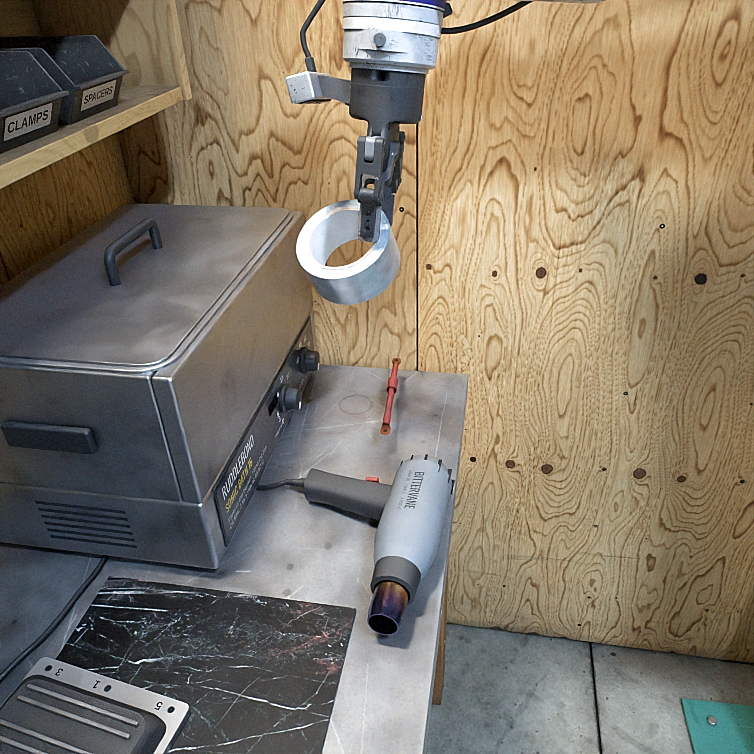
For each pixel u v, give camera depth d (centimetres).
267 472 92.1
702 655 154.0
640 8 87.0
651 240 103.4
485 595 156.0
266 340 86.2
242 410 79.5
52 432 66.4
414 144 101.8
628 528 136.7
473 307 115.3
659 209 100.6
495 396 124.7
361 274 68.8
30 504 75.0
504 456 132.2
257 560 78.9
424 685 65.0
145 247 86.6
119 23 85.6
